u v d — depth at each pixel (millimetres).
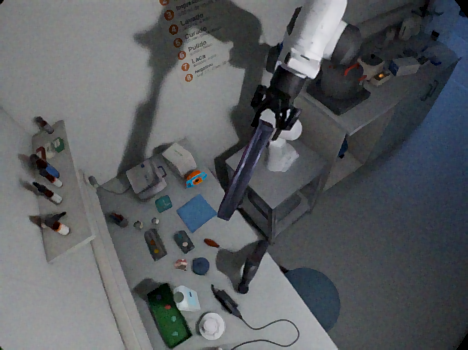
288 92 544
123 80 1030
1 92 781
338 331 1564
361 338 1515
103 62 930
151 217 1216
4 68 735
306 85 1566
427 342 1409
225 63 1245
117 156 1299
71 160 839
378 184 2087
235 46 1203
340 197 2077
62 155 860
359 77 1269
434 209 1889
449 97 2497
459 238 1729
